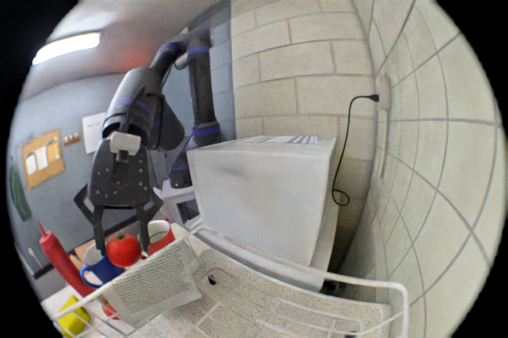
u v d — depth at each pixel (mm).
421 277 77
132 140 118
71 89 491
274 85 674
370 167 558
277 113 725
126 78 160
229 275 223
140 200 159
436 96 76
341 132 588
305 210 238
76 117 725
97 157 117
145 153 187
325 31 415
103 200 113
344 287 460
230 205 339
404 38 87
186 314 151
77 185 892
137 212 160
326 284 887
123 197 139
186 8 525
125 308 82
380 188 409
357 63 418
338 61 463
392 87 252
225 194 335
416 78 116
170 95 1233
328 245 353
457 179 55
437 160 102
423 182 144
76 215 852
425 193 133
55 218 499
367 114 492
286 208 257
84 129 836
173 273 163
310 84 581
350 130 562
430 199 116
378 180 447
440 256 57
